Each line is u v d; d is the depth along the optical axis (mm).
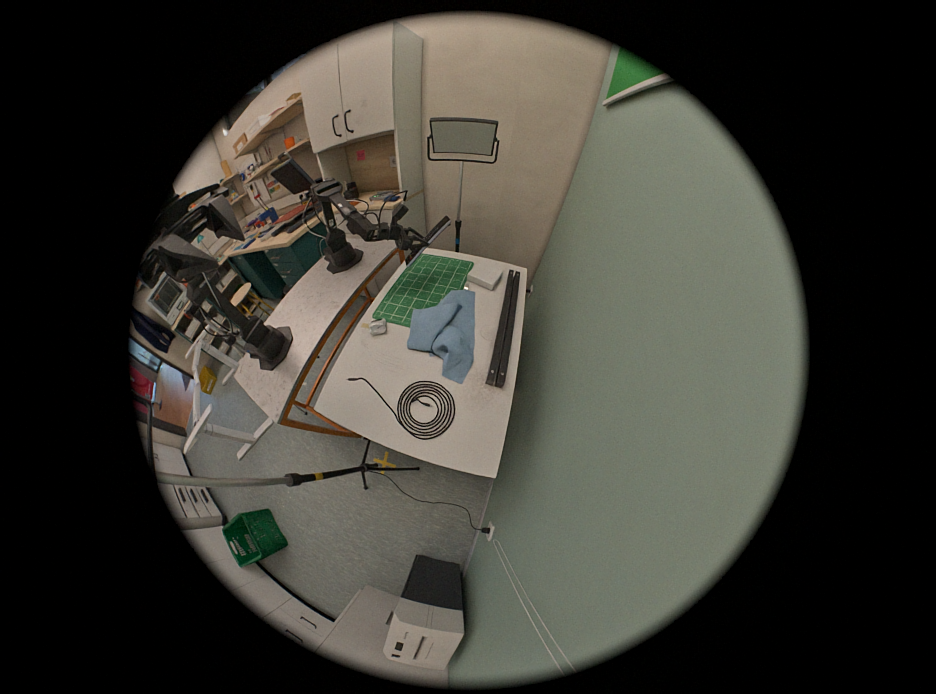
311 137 362
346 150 636
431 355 570
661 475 129
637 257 267
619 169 273
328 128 349
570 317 597
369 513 797
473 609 292
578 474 311
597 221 443
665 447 143
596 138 348
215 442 627
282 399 414
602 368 359
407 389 512
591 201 478
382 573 568
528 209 939
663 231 181
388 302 662
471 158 723
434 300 680
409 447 435
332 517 722
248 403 955
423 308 657
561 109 342
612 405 292
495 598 262
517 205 936
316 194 352
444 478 980
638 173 204
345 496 824
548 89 259
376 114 346
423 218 1127
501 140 594
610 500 193
